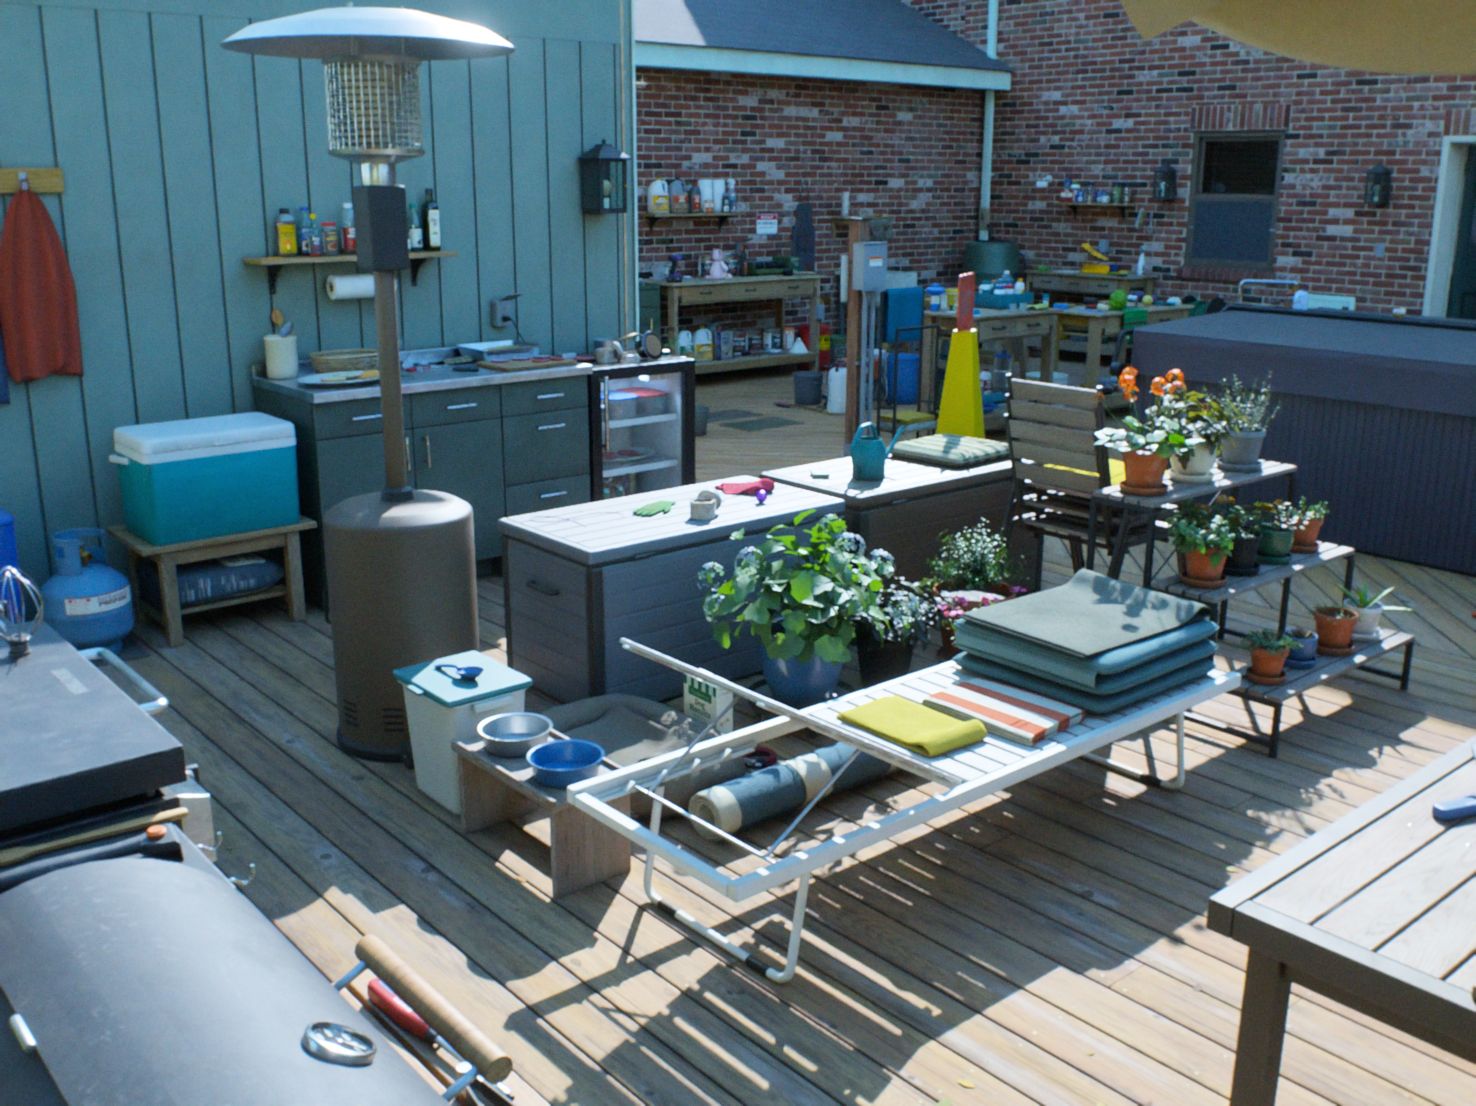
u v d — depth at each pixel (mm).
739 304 12519
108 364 5420
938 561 5024
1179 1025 2895
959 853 3634
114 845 1754
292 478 5366
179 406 5635
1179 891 3436
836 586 4405
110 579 5015
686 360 6569
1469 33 2541
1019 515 5298
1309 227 11680
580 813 3390
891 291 8687
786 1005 2962
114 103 5237
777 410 10511
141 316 5465
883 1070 2744
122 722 2005
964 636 3929
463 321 6402
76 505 5449
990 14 13734
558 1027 2881
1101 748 4304
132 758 1884
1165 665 3770
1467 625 5495
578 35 6485
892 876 3513
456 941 3205
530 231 6535
